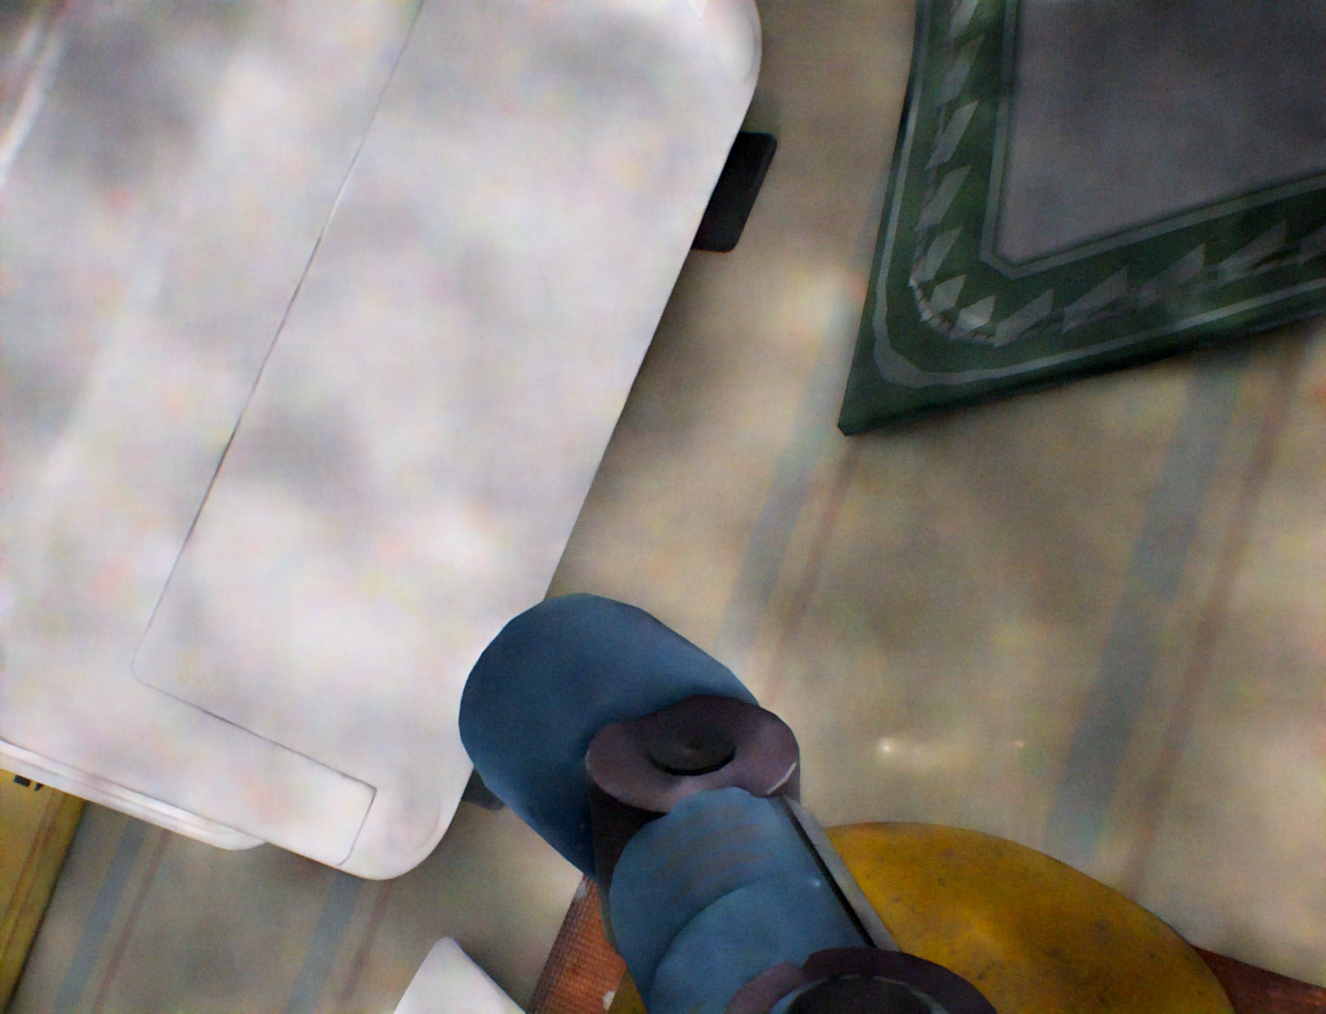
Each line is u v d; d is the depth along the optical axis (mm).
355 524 247
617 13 263
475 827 286
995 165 263
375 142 232
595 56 261
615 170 271
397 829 268
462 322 254
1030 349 247
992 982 149
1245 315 227
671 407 291
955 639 242
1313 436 221
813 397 273
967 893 158
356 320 238
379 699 260
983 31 269
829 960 114
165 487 220
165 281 212
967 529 247
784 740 136
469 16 240
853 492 262
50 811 348
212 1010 310
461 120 243
